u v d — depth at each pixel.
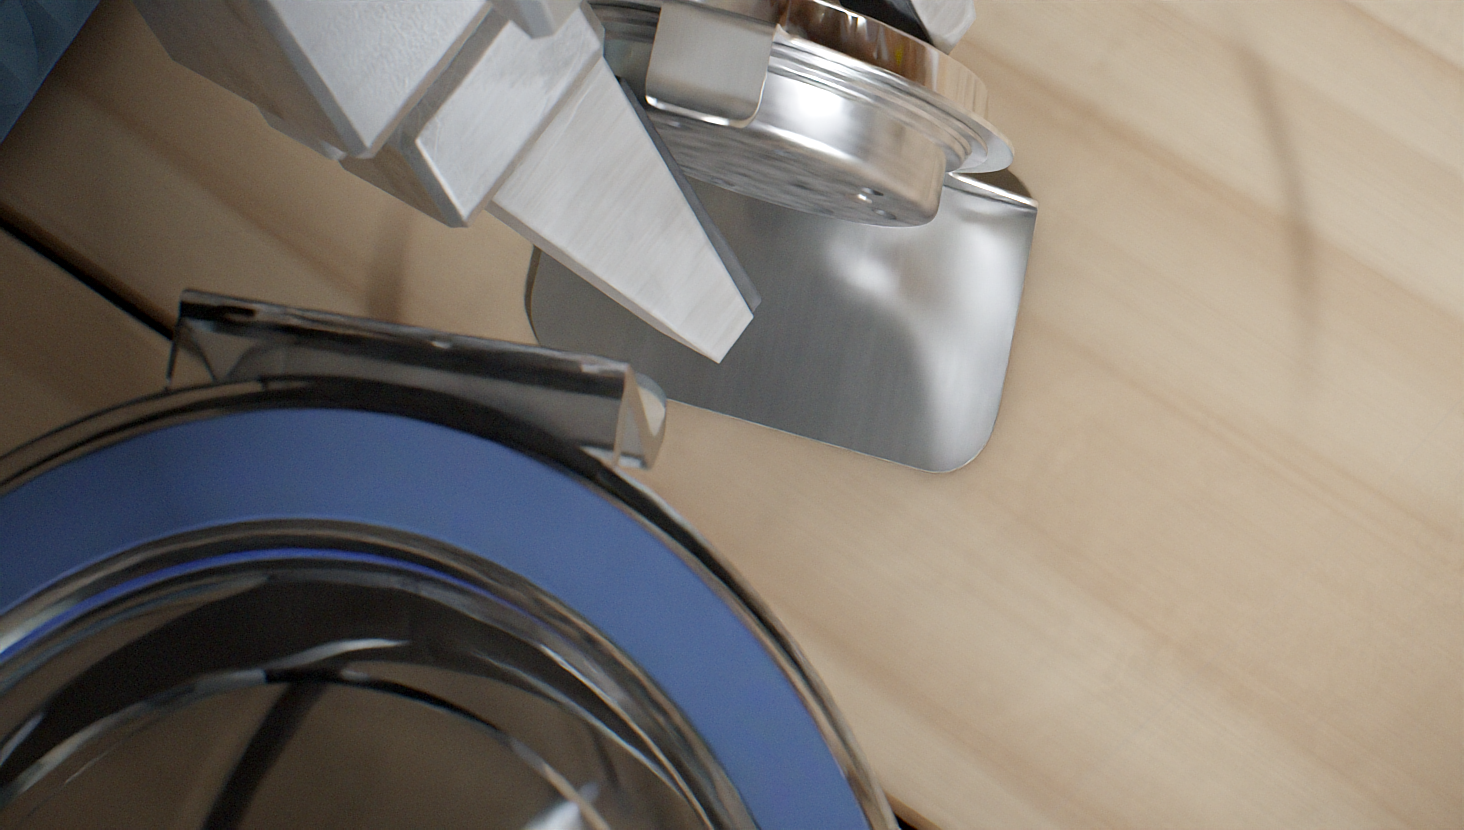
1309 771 0.472
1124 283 0.491
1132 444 0.485
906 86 0.440
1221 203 0.494
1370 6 0.502
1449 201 0.494
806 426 0.485
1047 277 0.491
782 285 0.490
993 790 0.472
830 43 0.439
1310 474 0.483
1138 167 0.496
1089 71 0.500
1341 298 0.490
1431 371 0.487
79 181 0.498
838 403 0.485
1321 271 0.491
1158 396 0.486
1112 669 0.476
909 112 0.447
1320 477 0.483
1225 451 0.484
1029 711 0.475
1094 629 0.478
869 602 0.479
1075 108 0.498
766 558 0.481
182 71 0.502
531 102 0.418
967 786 0.472
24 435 0.488
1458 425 0.485
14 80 0.497
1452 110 0.497
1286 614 0.478
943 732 0.474
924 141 0.453
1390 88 0.498
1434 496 0.482
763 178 0.467
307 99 0.396
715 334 0.444
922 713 0.475
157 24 0.432
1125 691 0.475
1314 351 0.488
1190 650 0.477
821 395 0.486
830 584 0.480
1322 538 0.481
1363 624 0.477
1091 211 0.494
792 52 0.437
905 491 0.483
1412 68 0.499
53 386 0.489
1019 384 0.487
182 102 0.501
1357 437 0.484
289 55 0.392
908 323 0.488
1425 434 0.484
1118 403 0.486
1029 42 0.501
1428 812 0.470
